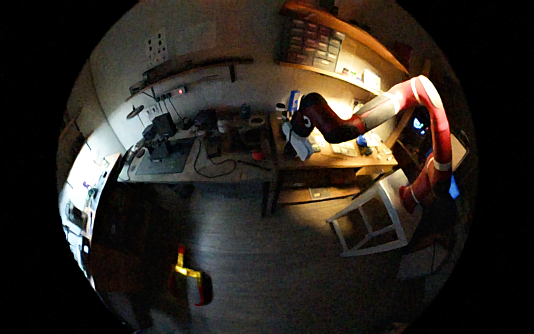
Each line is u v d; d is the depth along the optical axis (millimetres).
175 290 555
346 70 488
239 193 675
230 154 624
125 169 507
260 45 495
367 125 268
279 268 857
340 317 428
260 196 728
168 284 539
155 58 355
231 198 724
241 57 551
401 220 359
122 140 770
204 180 521
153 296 386
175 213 1069
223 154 622
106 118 441
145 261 632
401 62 242
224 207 1183
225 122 692
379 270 689
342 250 931
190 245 899
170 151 605
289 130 547
